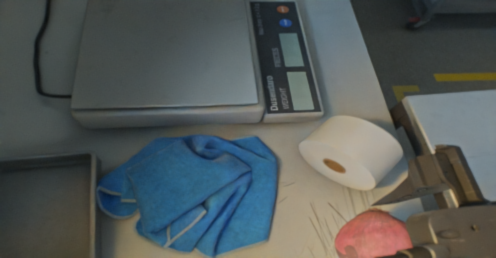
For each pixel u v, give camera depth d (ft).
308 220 1.410
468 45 5.902
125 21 1.565
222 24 1.596
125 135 1.543
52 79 1.663
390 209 1.455
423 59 5.675
